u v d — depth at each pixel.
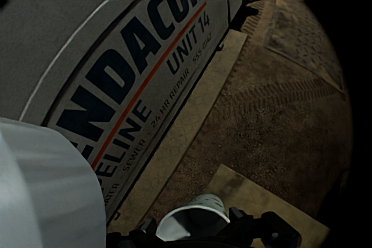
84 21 0.250
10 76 0.194
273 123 1.051
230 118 1.174
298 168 0.905
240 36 0.870
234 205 0.338
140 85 0.472
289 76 1.070
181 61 0.576
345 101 0.802
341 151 0.762
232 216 0.148
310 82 0.985
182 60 0.577
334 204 0.690
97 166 0.486
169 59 0.517
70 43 0.251
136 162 0.664
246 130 1.114
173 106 0.713
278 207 0.298
